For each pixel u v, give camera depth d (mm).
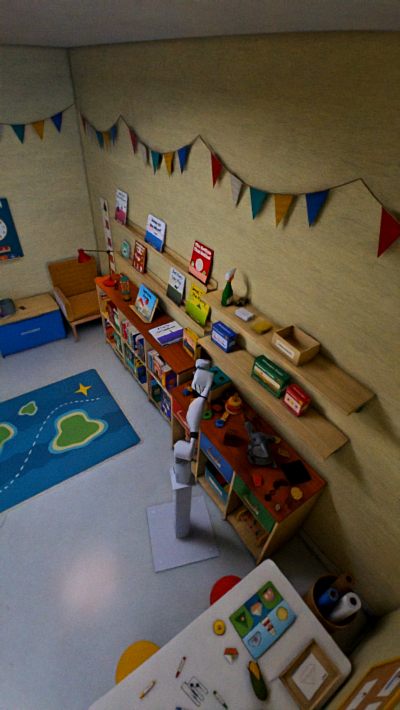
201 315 2549
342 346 1614
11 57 2778
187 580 2271
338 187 1351
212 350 2286
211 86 1721
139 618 2092
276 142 1518
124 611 2115
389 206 1214
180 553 2389
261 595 1775
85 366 3842
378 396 1540
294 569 2361
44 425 3176
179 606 2154
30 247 3755
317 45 1217
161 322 3053
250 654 1594
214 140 1844
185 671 1532
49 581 2214
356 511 1931
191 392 2546
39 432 3112
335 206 1391
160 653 1577
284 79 1375
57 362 3865
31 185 3418
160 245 2695
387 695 1008
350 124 1224
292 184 1528
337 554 2231
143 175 2633
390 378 1457
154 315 3133
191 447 1757
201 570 2324
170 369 2896
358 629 2109
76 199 3753
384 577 1922
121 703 1433
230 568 2344
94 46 2564
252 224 1831
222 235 2080
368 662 1526
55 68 2996
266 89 1462
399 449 1542
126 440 3108
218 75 1657
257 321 1949
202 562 2363
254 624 1676
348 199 1334
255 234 1839
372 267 1351
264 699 1443
